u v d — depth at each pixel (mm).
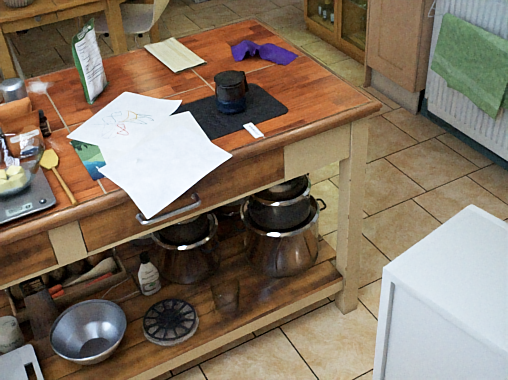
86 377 1969
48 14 3077
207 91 1932
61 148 1725
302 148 1810
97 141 1738
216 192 1736
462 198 2864
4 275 1543
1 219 1467
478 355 1387
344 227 2116
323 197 2925
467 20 2753
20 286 1990
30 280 2000
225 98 1769
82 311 2077
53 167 1639
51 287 2276
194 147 1684
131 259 2379
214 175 1701
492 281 1438
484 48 2556
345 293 2292
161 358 2010
